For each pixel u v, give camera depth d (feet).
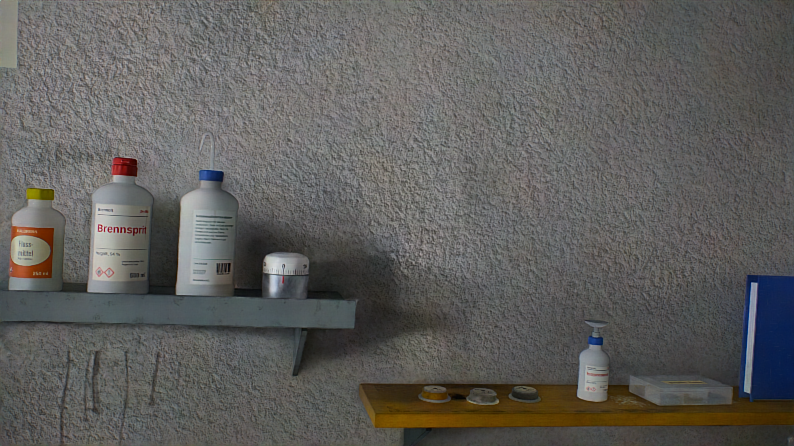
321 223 3.410
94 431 3.228
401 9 3.456
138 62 3.216
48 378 3.181
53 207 3.162
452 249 3.548
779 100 3.904
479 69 3.546
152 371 3.272
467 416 3.041
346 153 3.423
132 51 3.209
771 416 3.351
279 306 2.720
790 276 3.684
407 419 2.987
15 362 3.151
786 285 3.553
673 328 3.816
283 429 3.404
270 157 3.350
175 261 3.277
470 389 3.465
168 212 3.264
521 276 3.628
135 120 3.221
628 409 3.258
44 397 3.180
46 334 3.174
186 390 3.306
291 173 3.373
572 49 3.645
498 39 3.562
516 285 3.624
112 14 3.187
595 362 3.491
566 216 3.668
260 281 3.359
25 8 3.113
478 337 3.591
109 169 3.205
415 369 3.529
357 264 3.452
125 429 3.256
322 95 3.391
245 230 3.337
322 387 3.436
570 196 3.669
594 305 3.716
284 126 3.359
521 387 3.376
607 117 3.697
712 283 3.855
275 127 3.350
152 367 3.271
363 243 3.455
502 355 3.621
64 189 3.169
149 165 3.240
